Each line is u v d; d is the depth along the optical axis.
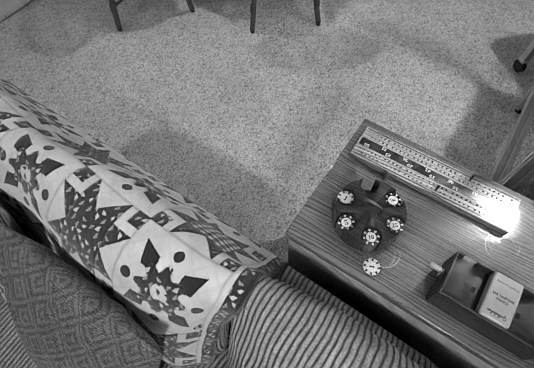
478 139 1.870
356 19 2.306
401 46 2.186
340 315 0.702
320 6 2.372
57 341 0.718
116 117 2.008
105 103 2.055
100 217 0.757
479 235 0.893
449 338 0.803
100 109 2.037
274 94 2.047
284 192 1.766
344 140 1.892
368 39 2.222
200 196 1.770
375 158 0.980
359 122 1.942
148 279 0.711
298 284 0.882
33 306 0.735
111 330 0.680
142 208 0.777
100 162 0.886
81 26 2.356
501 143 1.855
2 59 2.241
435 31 2.235
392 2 2.368
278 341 0.656
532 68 2.076
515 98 1.982
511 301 0.732
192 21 2.345
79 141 1.025
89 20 2.380
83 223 0.762
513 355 0.771
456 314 0.783
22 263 0.744
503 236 0.890
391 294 0.836
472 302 0.762
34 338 0.746
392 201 0.871
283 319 0.666
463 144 1.859
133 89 2.097
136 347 0.663
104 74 2.157
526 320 0.743
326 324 0.671
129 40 2.282
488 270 0.774
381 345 0.673
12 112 0.921
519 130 1.621
